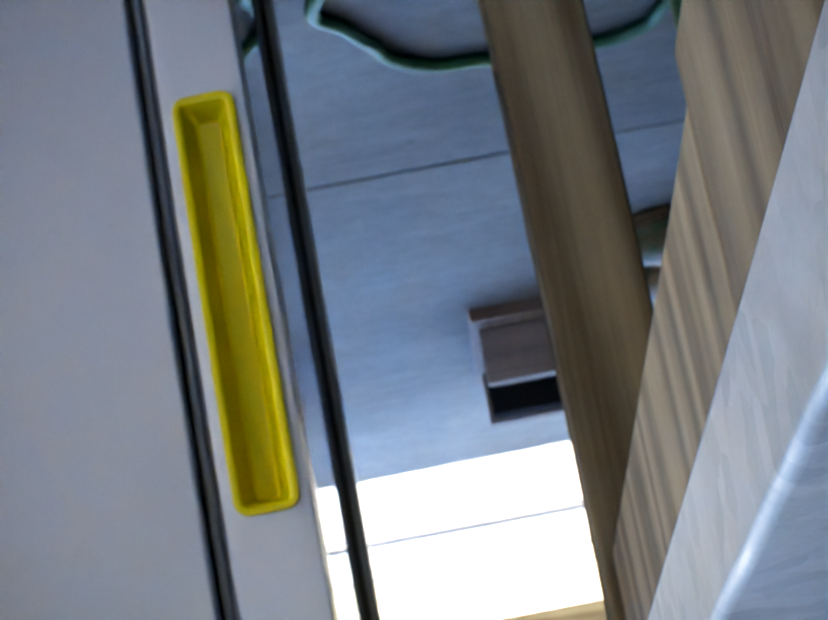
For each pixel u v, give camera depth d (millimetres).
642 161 2645
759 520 348
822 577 404
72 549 960
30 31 1039
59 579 956
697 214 529
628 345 1048
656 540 784
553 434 3812
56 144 1020
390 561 4572
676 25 1635
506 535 4534
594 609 4755
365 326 3057
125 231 1004
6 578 957
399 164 2517
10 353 989
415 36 2202
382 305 2984
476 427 3675
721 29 414
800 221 265
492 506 4256
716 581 417
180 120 1017
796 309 279
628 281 1058
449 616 5417
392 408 3474
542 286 1074
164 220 1022
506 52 1099
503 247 2849
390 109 2364
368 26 2161
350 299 2936
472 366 3333
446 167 2551
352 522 1405
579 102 1088
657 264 2848
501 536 4534
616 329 1051
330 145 2428
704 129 459
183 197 1008
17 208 1011
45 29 1039
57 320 993
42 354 988
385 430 3590
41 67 1033
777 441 313
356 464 3765
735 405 349
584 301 1056
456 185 2611
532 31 1101
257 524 958
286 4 2083
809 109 246
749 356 325
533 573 5083
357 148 2450
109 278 998
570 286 1059
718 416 372
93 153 1017
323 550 968
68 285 998
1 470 973
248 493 969
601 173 1076
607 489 1027
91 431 976
